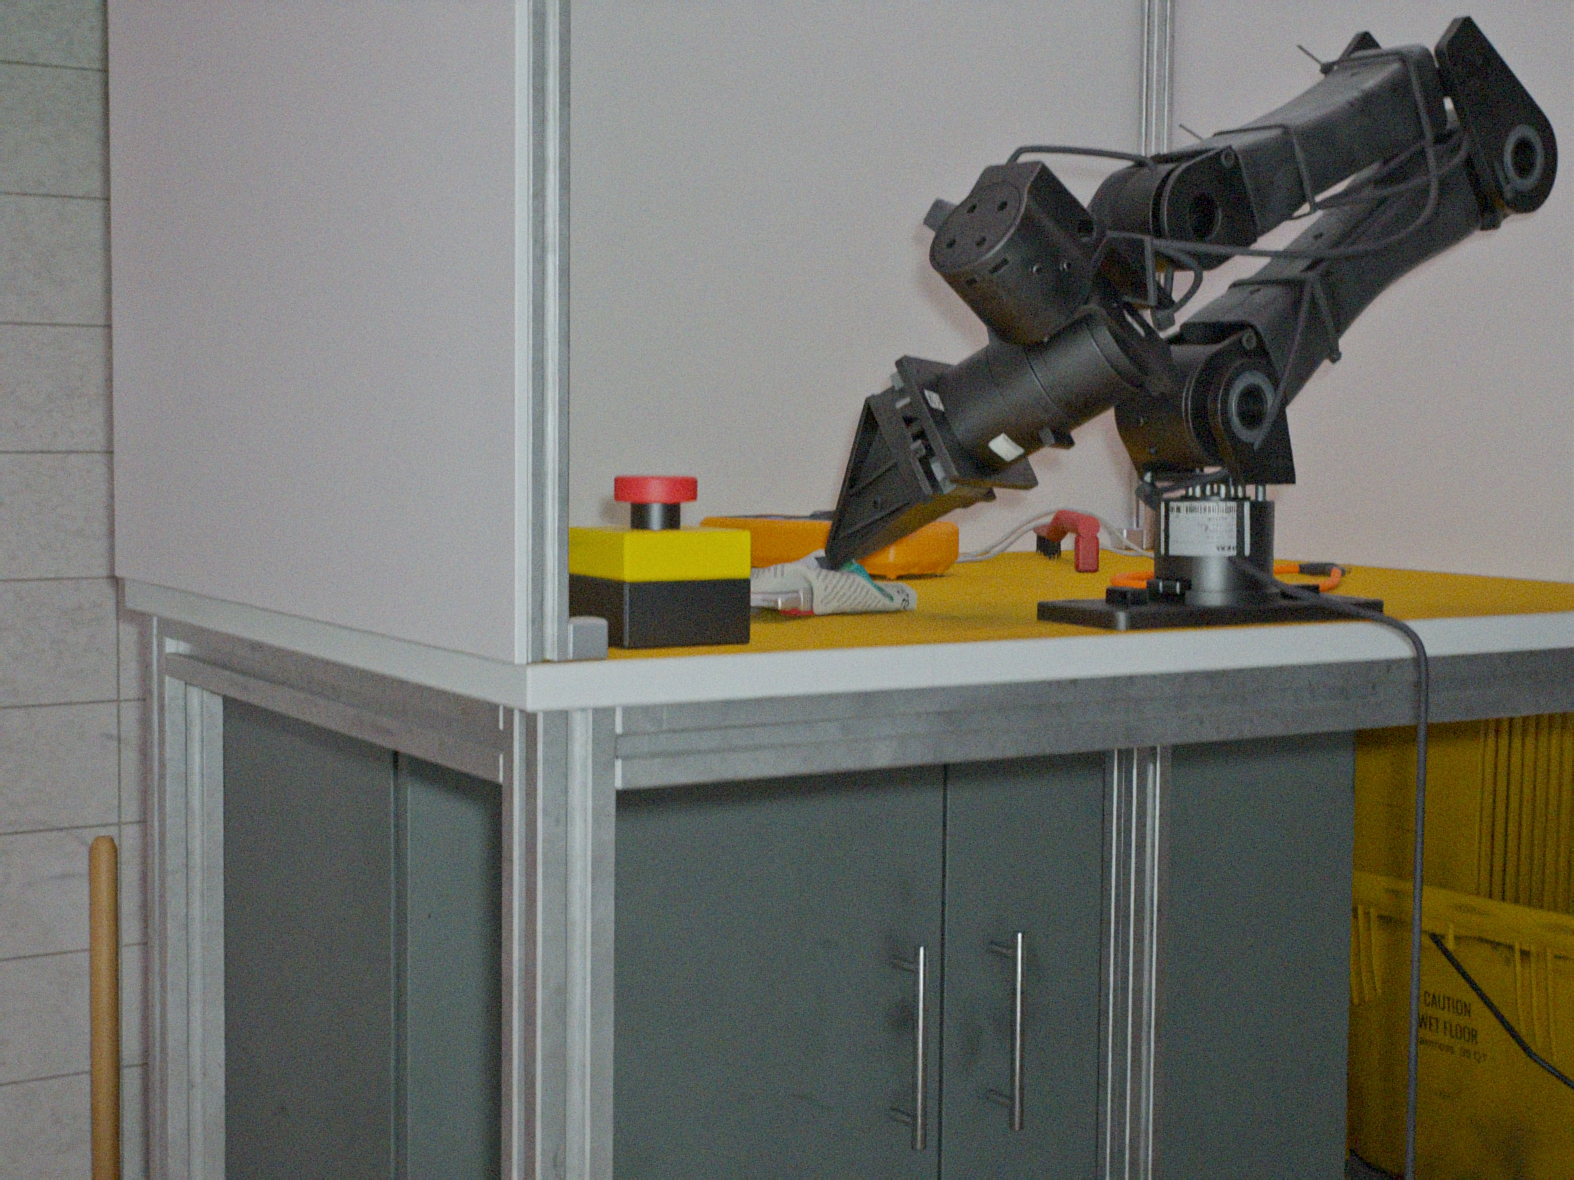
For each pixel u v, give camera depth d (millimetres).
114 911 1987
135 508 1505
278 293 1275
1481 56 1355
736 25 1759
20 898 2064
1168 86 1949
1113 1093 1986
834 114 1808
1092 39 1930
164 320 1443
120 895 2112
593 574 1133
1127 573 1586
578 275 1706
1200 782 2205
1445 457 1717
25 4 2015
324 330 1220
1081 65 1926
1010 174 1199
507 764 1087
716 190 1760
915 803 2024
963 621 1281
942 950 2056
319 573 1237
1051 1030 2125
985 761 2063
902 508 1295
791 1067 1971
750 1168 1955
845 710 1142
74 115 2044
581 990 1085
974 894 2066
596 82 1703
